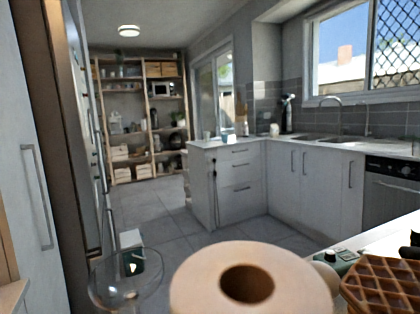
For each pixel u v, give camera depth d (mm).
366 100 2186
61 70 949
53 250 913
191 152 2836
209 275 196
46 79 933
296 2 2462
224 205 2622
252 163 2702
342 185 1884
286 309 159
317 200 2139
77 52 1294
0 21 729
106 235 1548
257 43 2968
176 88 5411
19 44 887
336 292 437
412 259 417
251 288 210
